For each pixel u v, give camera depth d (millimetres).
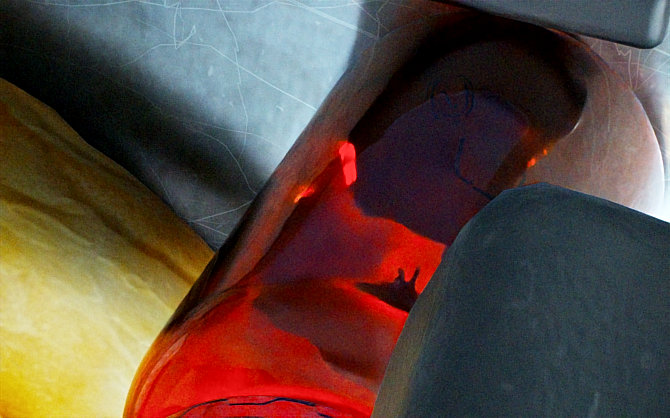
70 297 251
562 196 58
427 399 56
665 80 248
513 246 56
